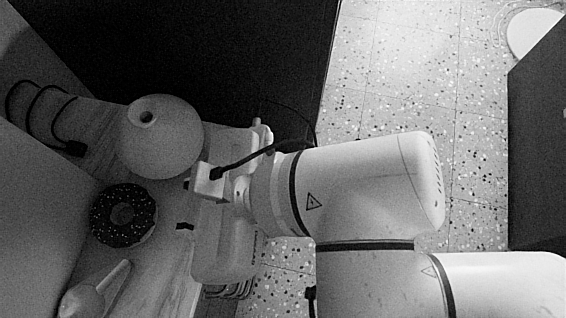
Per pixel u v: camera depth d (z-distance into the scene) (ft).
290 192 1.303
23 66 2.527
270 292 4.516
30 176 1.501
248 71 2.461
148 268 1.952
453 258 1.218
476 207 4.935
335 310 1.134
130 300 1.894
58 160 1.650
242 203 1.525
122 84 3.025
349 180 1.208
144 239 1.934
